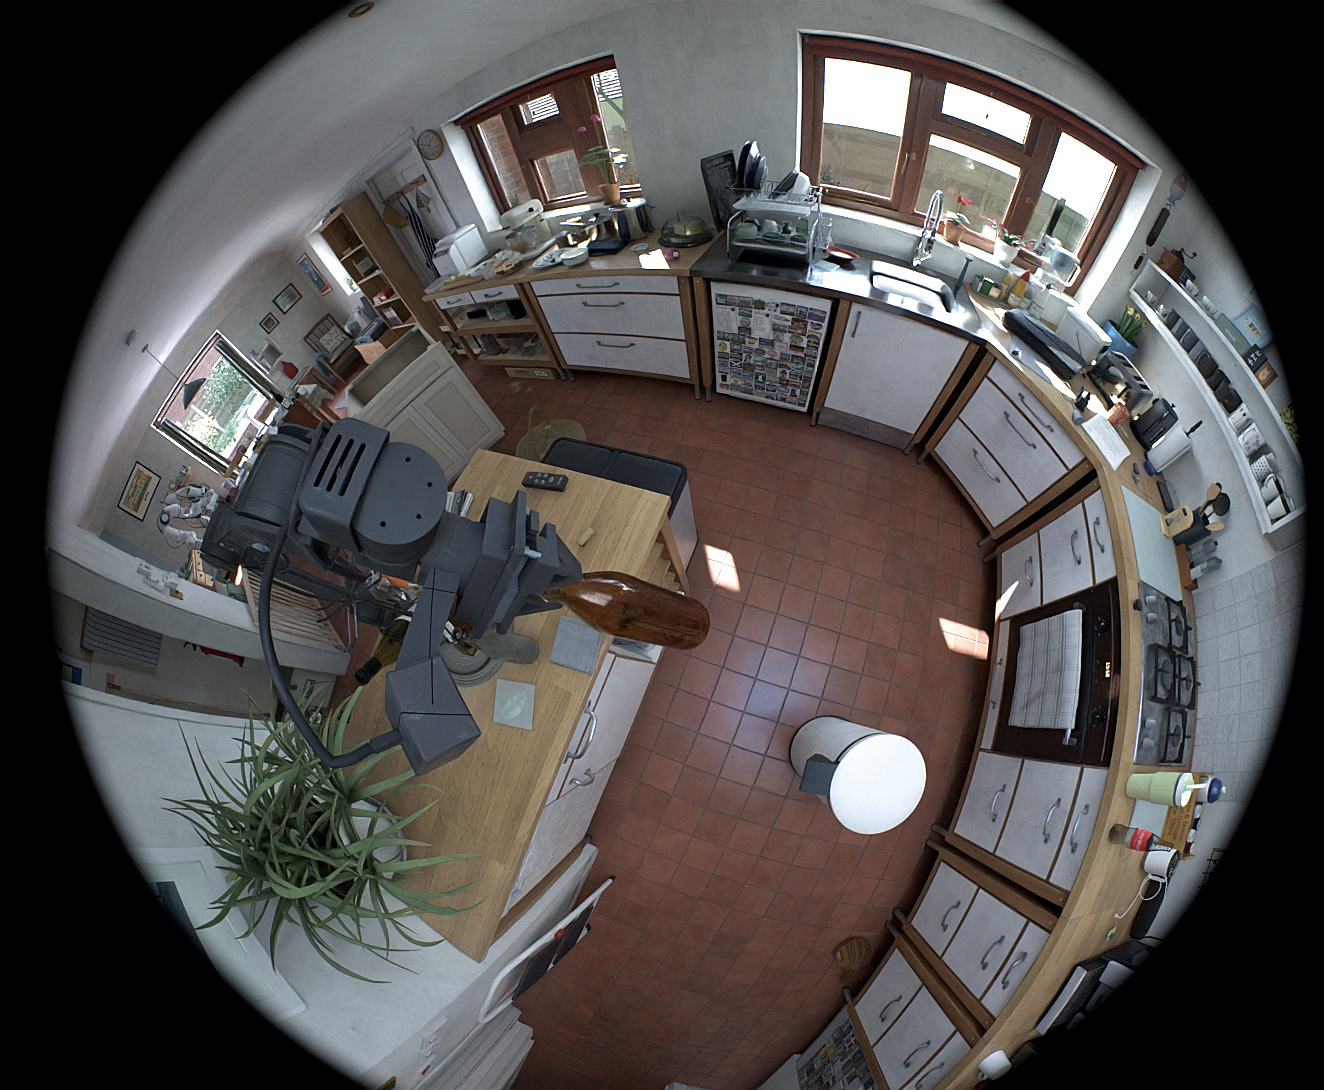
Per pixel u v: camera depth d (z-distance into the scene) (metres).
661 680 1.470
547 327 1.864
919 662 1.330
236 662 0.932
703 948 0.903
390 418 1.421
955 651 1.313
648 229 1.448
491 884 0.469
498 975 0.399
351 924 0.263
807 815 1.144
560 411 2.220
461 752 0.148
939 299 1.164
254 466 0.121
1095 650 0.578
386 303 2.509
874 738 0.770
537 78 0.738
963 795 0.921
